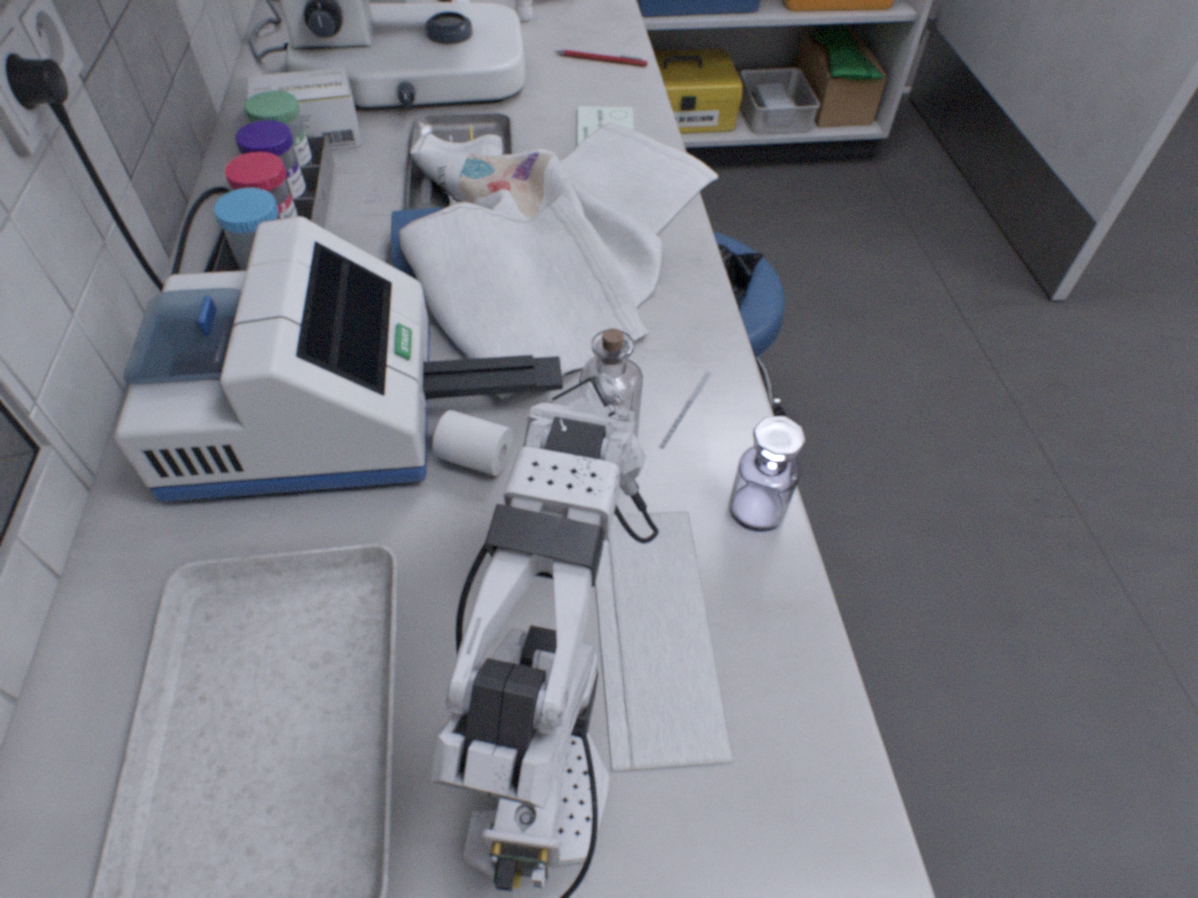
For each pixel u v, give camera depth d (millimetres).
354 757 561
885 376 2054
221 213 785
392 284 734
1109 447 1921
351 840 528
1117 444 1927
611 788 553
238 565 634
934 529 1764
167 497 675
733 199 2525
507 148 1043
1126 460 1897
